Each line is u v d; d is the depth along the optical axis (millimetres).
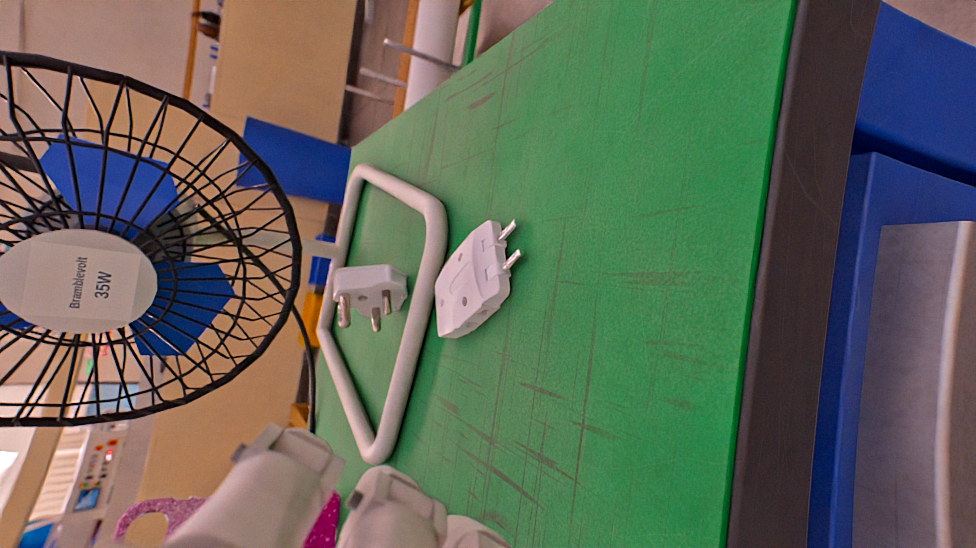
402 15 3648
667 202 202
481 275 300
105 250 351
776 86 171
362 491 101
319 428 622
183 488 4075
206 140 4027
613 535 202
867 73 233
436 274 374
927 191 255
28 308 346
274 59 4268
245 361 458
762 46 178
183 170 3964
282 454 81
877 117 238
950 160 267
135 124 3832
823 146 180
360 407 479
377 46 4153
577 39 273
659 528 185
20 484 4164
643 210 213
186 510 448
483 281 298
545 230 272
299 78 4358
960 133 267
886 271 235
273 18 4259
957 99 263
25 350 13557
